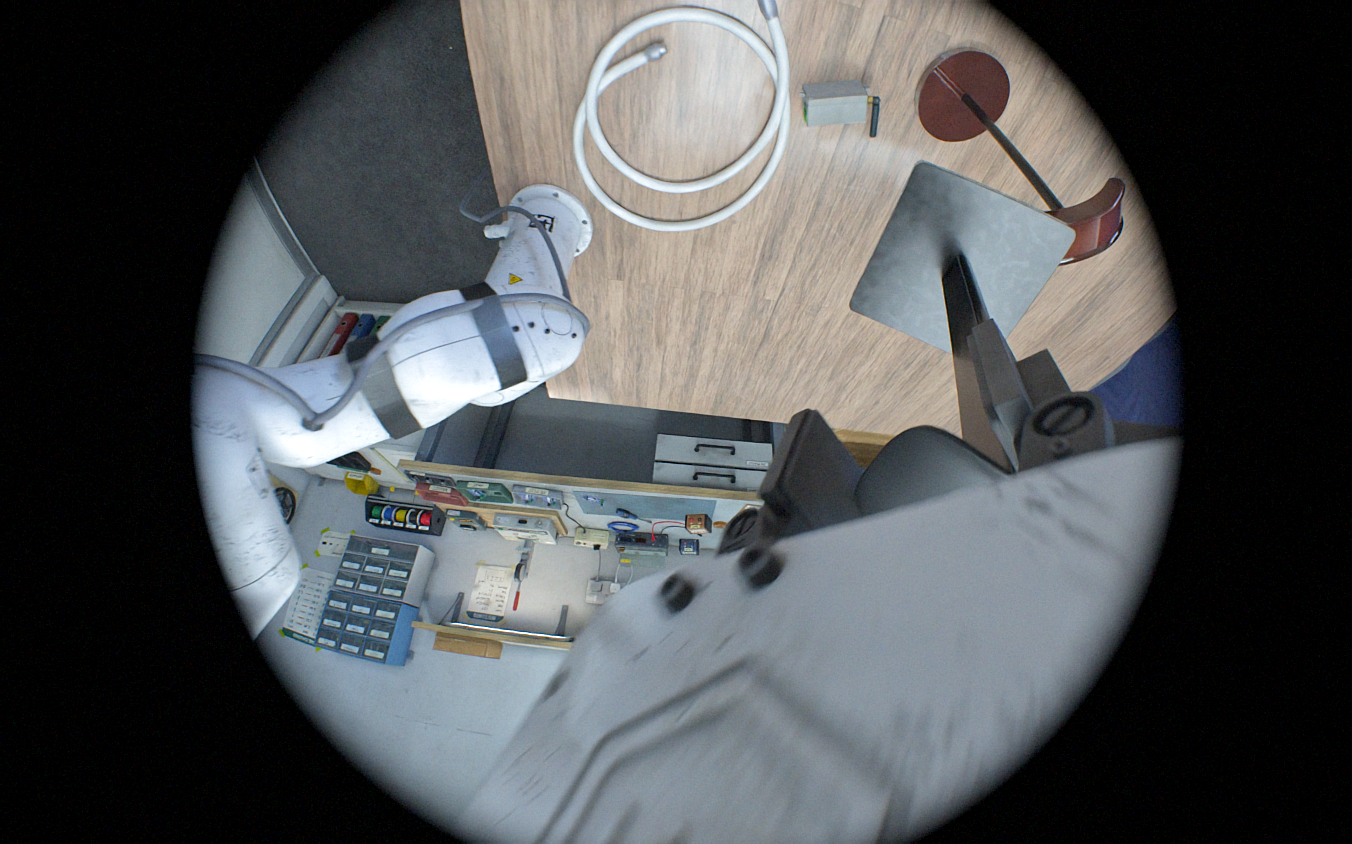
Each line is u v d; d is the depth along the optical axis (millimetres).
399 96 1136
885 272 281
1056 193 527
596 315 798
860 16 392
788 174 553
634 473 1961
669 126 509
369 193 1417
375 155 1295
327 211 1474
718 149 531
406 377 310
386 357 302
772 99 475
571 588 1672
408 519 1667
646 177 560
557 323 418
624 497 1311
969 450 86
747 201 577
